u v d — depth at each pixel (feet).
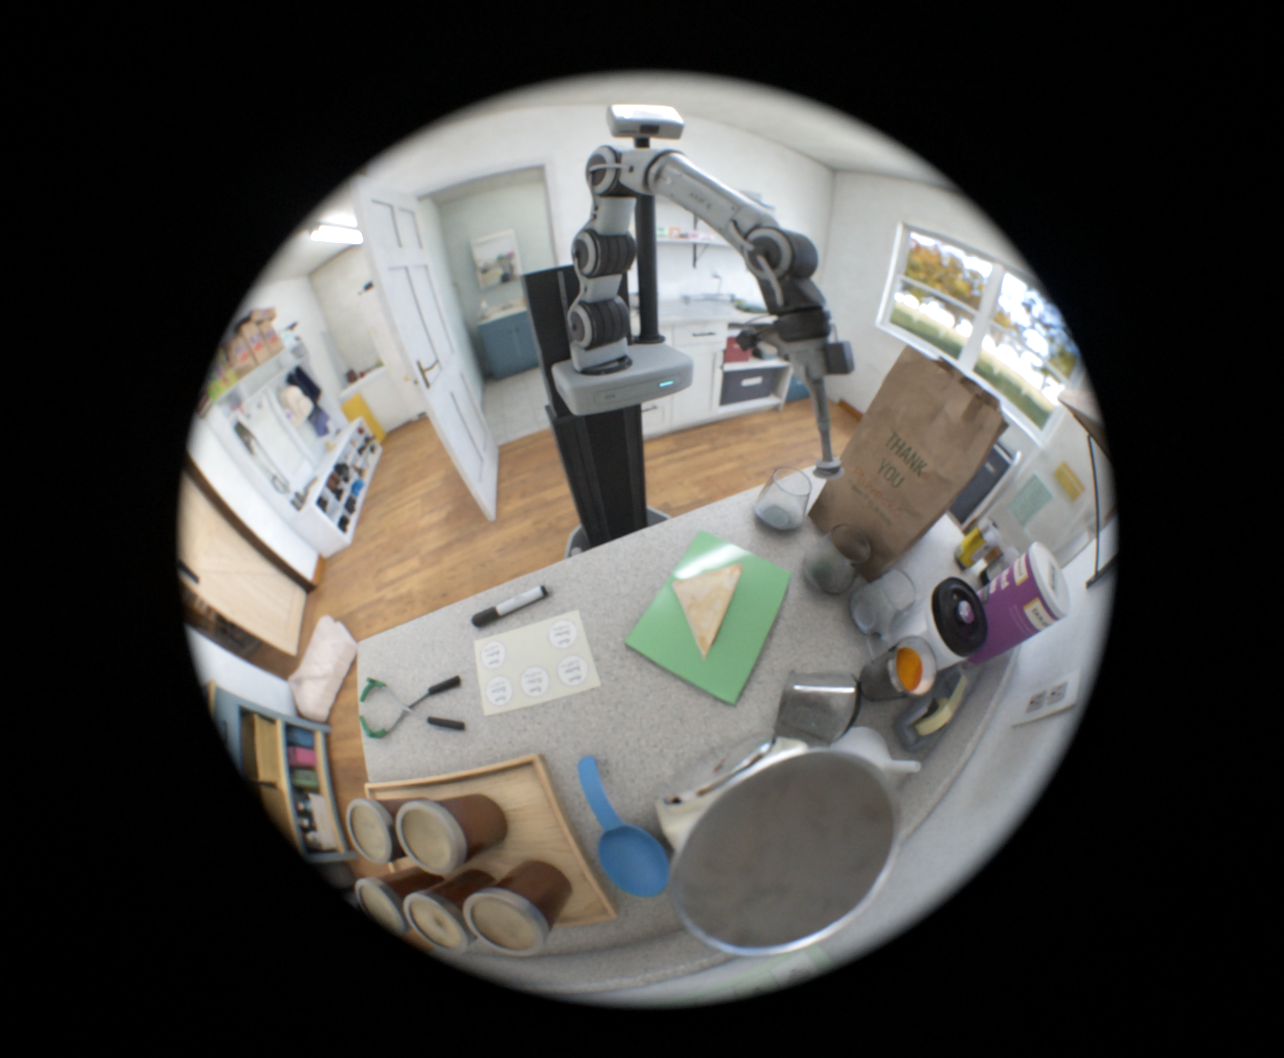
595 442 2.864
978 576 1.333
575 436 2.722
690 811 0.588
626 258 1.207
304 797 1.495
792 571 1.501
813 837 0.394
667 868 0.658
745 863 0.381
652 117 0.570
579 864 0.673
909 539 1.095
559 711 1.129
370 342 7.028
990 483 3.709
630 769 0.982
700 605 1.339
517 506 5.970
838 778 0.476
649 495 5.990
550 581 1.519
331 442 6.198
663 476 6.314
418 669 1.201
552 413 2.541
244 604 2.316
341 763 2.510
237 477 2.217
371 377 7.040
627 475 3.411
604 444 2.934
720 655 1.234
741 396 7.334
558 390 2.146
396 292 2.238
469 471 4.780
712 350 5.584
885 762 0.697
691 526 1.704
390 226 1.554
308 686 2.758
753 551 1.587
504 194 5.242
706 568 1.501
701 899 0.328
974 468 0.693
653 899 0.606
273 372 2.998
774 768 0.511
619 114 0.536
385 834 0.410
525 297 1.670
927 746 0.829
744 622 1.319
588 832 0.808
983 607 0.829
